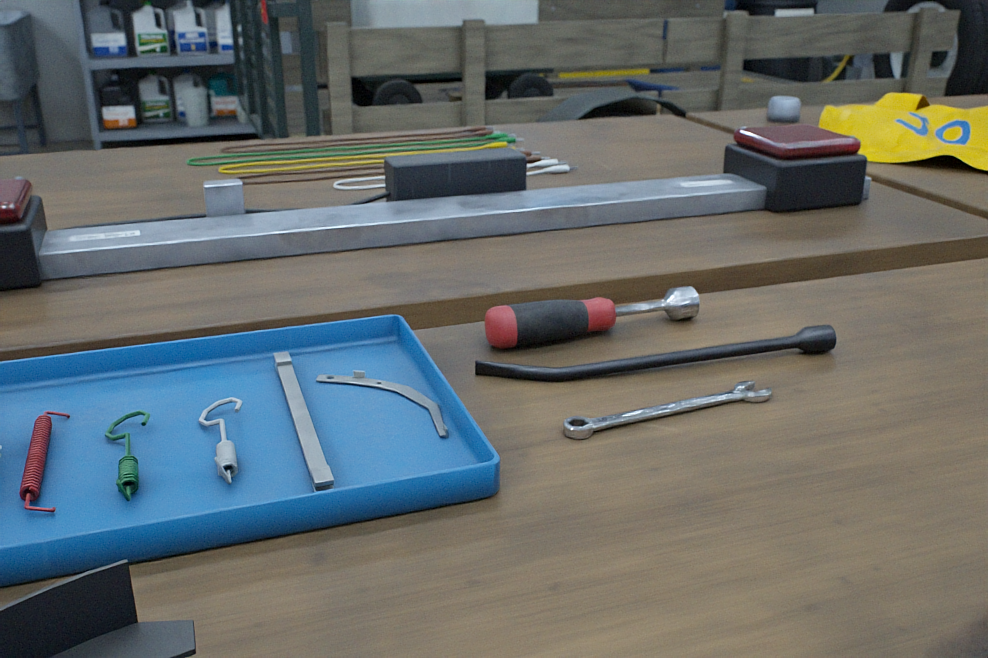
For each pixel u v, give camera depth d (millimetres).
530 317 695
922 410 612
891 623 422
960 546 475
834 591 443
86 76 5370
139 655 361
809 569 458
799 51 3403
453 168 1044
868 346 709
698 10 4973
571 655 403
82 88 5801
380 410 607
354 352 692
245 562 464
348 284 837
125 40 5449
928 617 425
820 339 688
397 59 2957
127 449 544
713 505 510
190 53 5570
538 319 697
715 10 5003
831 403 622
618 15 4842
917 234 977
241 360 678
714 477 537
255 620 424
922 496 518
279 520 478
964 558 466
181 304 792
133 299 803
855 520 497
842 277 853
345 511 489
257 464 544
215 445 565
